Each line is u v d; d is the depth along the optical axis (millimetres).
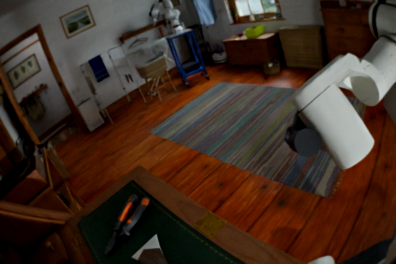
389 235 801
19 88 3428
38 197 745
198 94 3212
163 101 3423
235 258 381
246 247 395
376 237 841
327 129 242
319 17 2577
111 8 3252
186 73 3535
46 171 912
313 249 978
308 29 2486
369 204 1028
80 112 3162
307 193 1301
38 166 813
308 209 1202
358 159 223
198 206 525
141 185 654
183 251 427
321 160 1475
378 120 1562
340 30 2058
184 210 526
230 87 3068
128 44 3684
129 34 3622
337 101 232
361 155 221
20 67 3320
